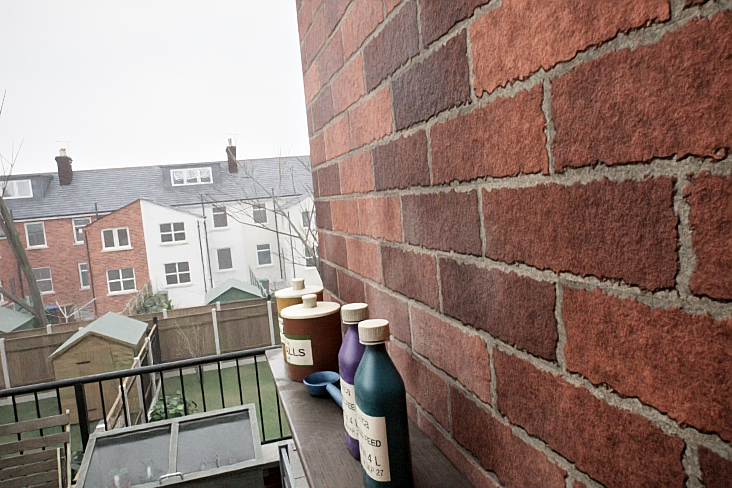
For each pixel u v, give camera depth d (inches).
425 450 26.29
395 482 21.78
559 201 15.12
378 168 31.12
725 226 10.27
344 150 38.45
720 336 10.63
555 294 15.79
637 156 12.19
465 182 20.61
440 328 24.66
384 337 22.15
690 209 10.98
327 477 24.58
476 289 20.71
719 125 10.16
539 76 15.38
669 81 11.13
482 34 18.18
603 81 12.96
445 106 21.58
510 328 18.53
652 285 12.18
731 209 10.11
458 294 22.35
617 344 13.49
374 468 21.83
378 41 28.65
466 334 22.03
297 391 36.03
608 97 12.86
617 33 12.36
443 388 25.12
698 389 11.28
